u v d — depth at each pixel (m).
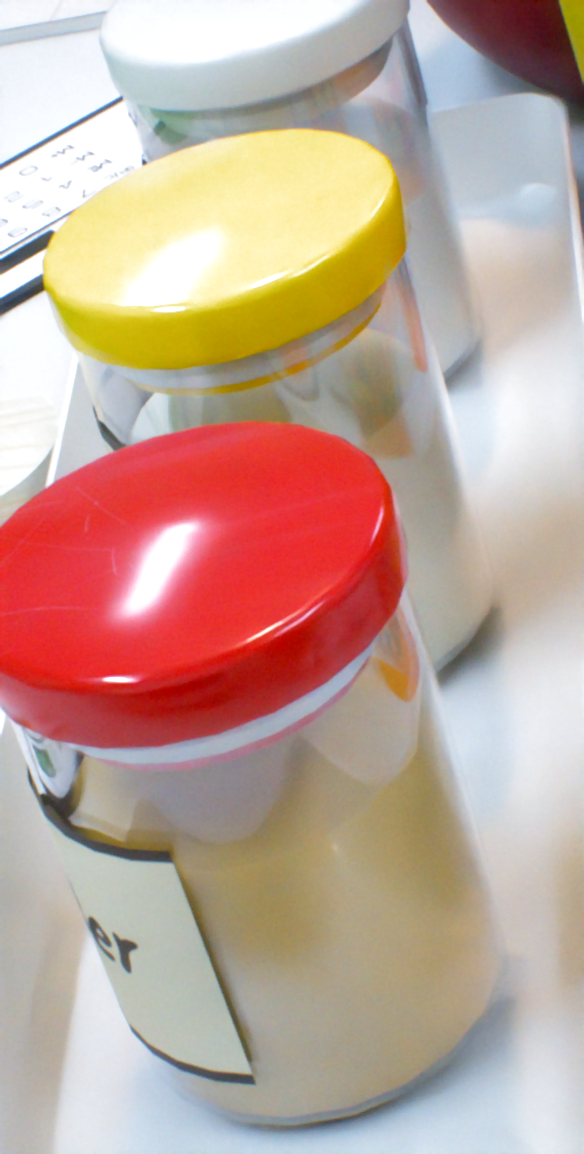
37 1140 0.373
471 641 0.446
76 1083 0.383
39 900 0.410
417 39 0.659
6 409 0.539
